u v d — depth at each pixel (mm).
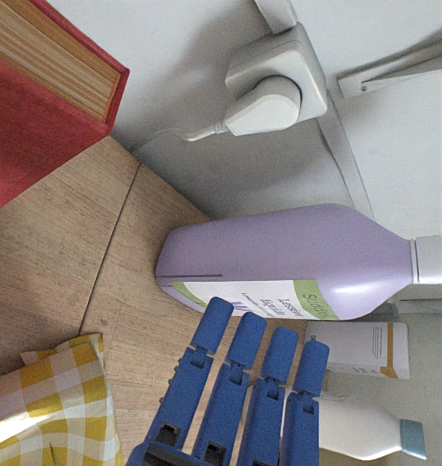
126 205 324
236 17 201
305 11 187
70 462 197
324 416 384
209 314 146
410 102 233
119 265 308
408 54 195
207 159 372
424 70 191
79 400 187
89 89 71
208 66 247
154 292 344
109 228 302
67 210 264
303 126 290
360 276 221
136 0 200
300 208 274
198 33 219
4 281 211
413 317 825
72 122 69
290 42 182
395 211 386
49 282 242
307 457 107
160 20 213
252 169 373
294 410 126
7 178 105
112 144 314
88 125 71
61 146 81
